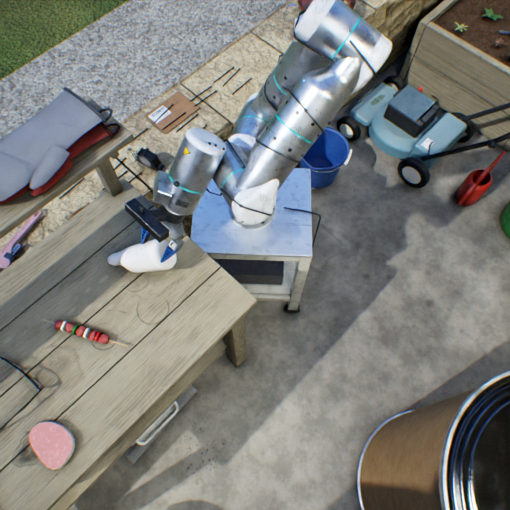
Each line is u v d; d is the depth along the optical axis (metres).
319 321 2.096
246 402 1.946
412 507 1.222
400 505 1.321
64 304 1.304
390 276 2.193
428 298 2.149
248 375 1.993
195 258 1.369
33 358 1.240
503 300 2.151
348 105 2.635
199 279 1.341
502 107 2.152
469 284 2.182
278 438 1.888
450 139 2.289
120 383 1.215
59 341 1.260
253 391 1.965
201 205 1.605
